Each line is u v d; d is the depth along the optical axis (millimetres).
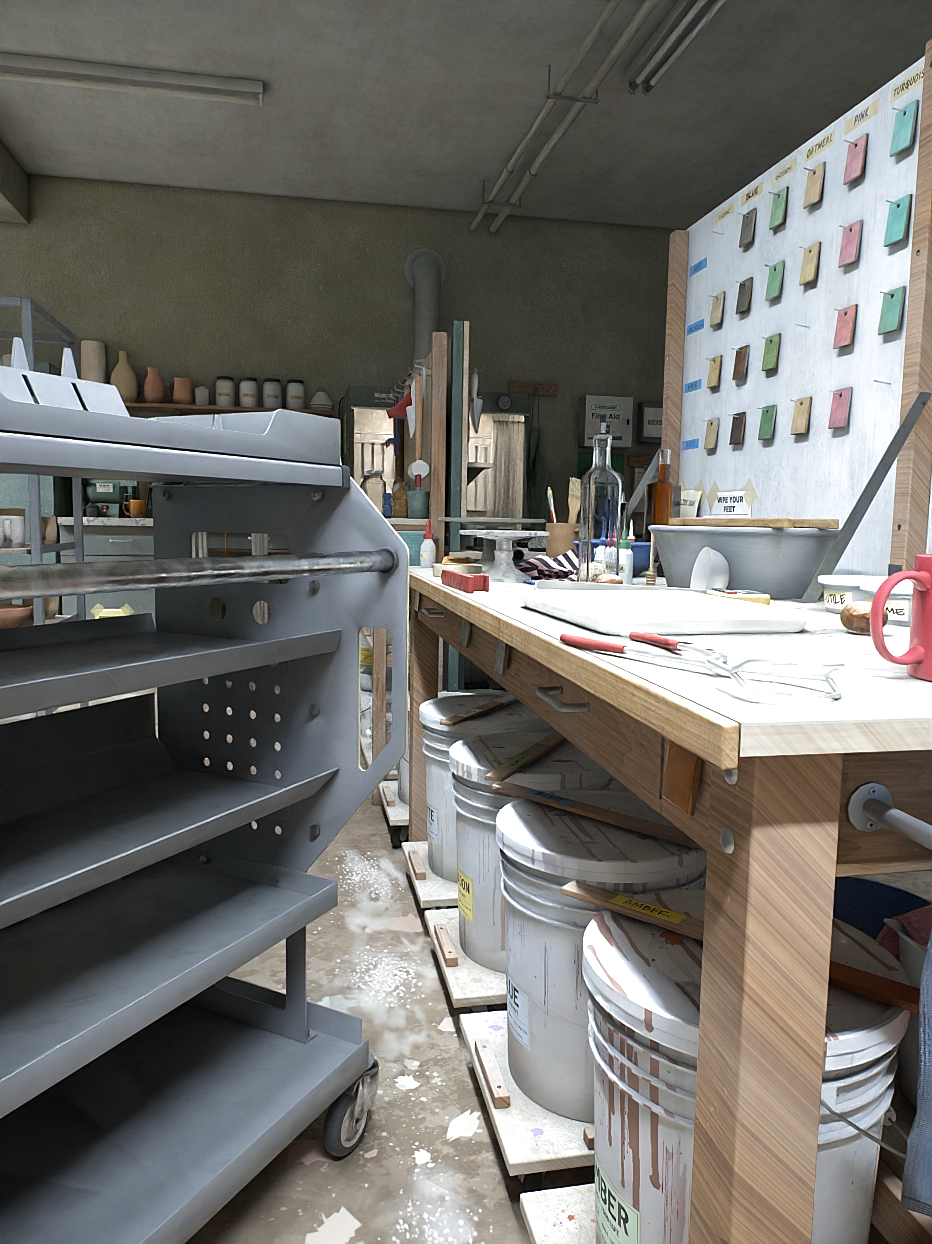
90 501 4774
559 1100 1222
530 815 1329
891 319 1501
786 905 600
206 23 3307
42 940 1144
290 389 5034
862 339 1597
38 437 784
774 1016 608
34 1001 1001
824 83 3677
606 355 5539
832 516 1688
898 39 3336
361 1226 1148
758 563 1429
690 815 678
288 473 1085
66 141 4377
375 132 4216
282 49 3482
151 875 1356
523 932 1234
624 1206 863
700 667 752
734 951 613
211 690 1347
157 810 1191
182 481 1313
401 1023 1611
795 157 1805
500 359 5414
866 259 1584
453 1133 1324
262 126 4172
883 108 1536
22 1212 1001
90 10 3234
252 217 5049
